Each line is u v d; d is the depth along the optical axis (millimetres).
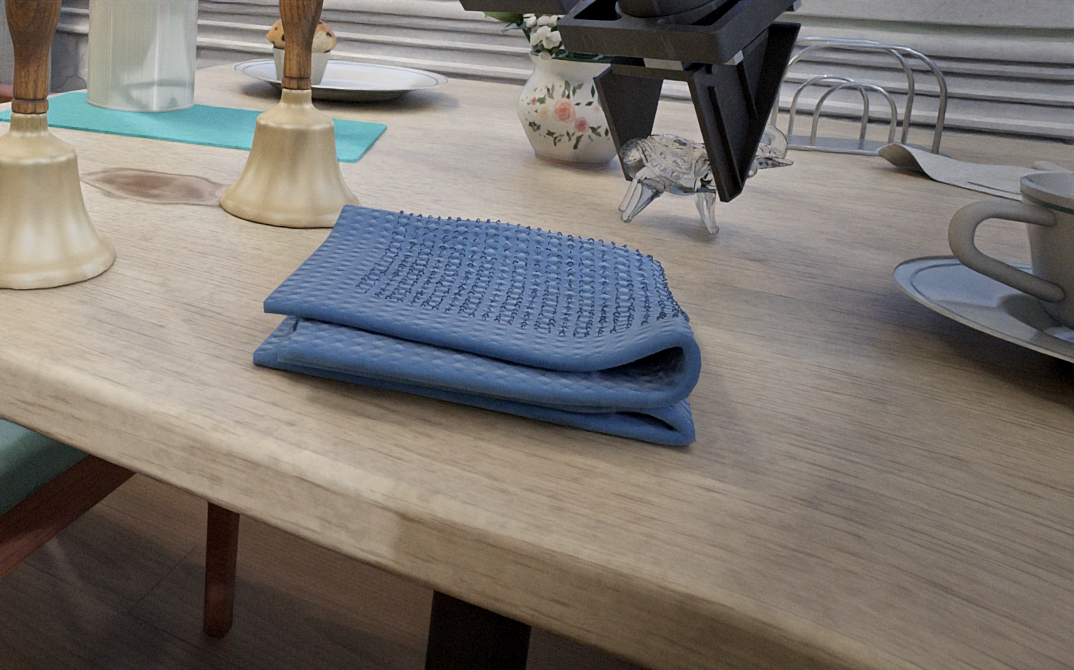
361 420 300
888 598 225
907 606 223
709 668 221
